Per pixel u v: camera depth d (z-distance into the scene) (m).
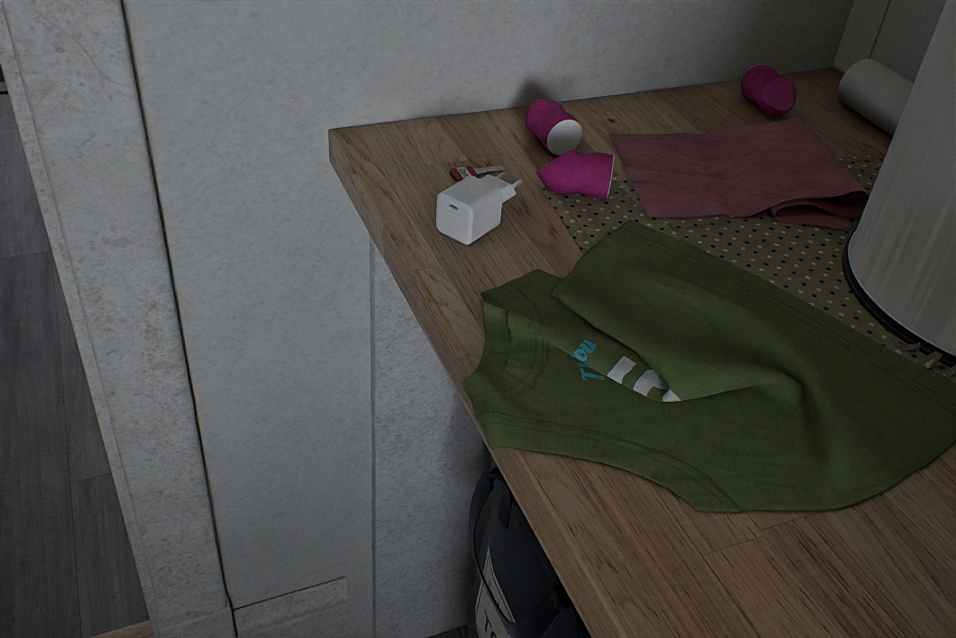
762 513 0.539
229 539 1.187
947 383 0.633
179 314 0.951
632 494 0.544
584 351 0.627
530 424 0.581
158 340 0.933
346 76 0.862
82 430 1.781
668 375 0.598
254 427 1.086
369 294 1.030
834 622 0.484
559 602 0.881
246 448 1.101
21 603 1.481
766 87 0.954
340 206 0.946
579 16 0.919
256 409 1.070
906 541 0.530
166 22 0.772
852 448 0.564
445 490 1.265
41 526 1.600
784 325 0.679
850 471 0.556
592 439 0.575
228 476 1.118
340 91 0.869
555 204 0.800
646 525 0.526
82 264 0.860
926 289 0.652
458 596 1.438
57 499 1.647
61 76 0.755
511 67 0.924
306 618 1.323
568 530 0.520
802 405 0.607
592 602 0.497
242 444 1.095
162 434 1.018
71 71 0.755
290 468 1.151
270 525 1.201
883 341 0.675
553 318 0.663
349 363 1.082
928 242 0.642
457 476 1.256
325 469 1.176
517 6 0.886
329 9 0.818
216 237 0.913
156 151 0.836
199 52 0.797
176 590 1.188
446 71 0.899
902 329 0.675
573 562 0.512
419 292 0.698
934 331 0.658
